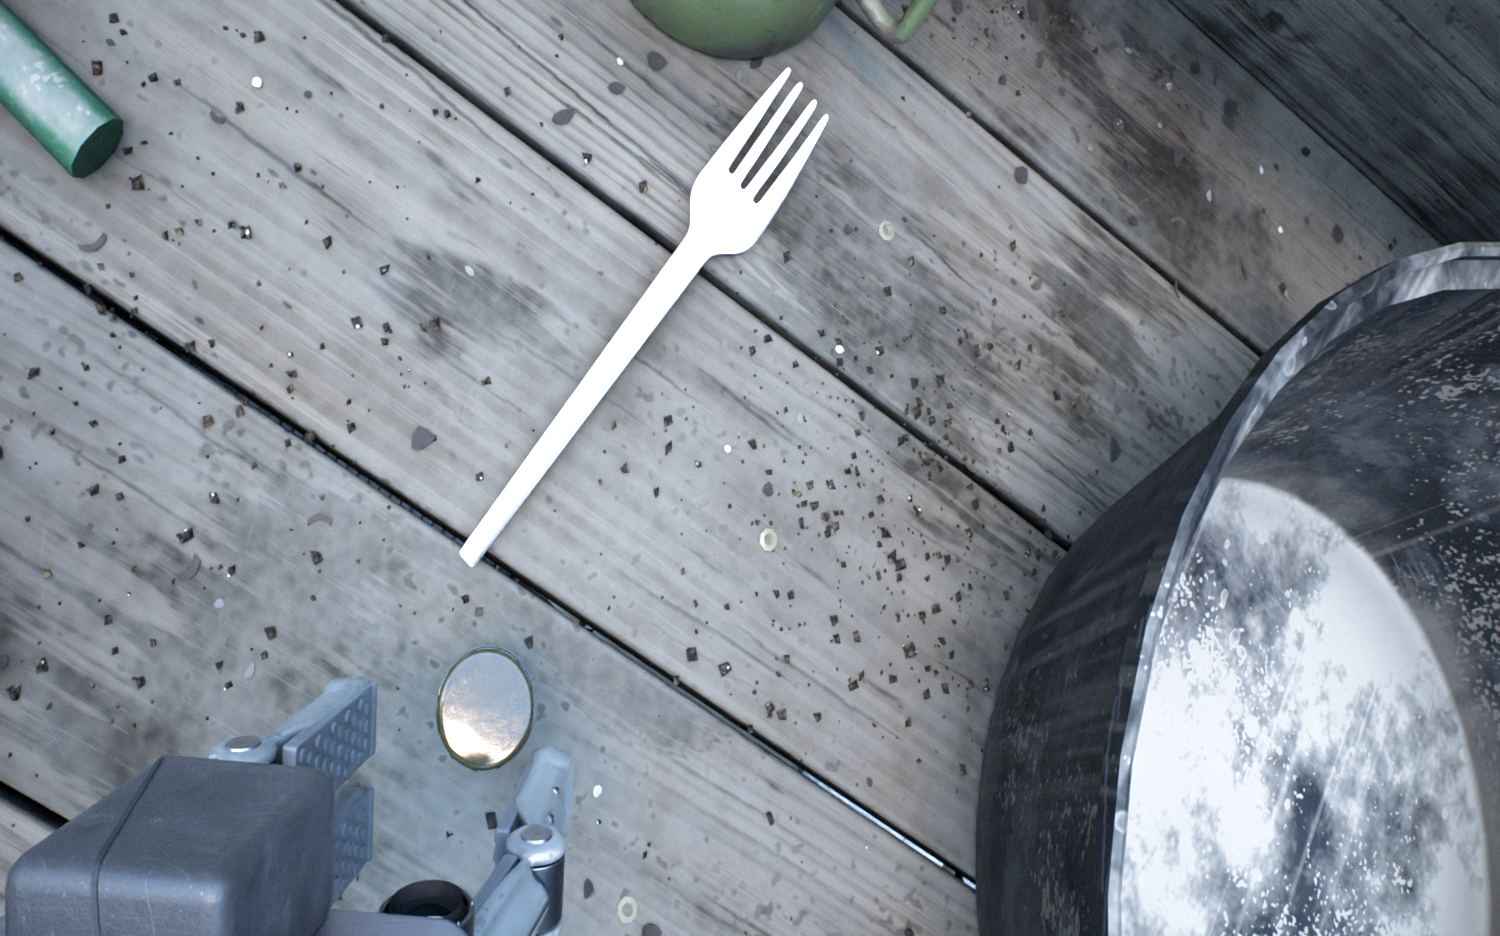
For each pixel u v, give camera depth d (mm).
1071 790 306
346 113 383
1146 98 498
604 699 380
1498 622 462
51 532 335
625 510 393
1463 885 481
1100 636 318
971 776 420
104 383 346
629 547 391
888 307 439
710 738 390
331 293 372
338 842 260
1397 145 506
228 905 130
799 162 423
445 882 178
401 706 359
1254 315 499
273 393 361
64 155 334
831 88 446
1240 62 515
